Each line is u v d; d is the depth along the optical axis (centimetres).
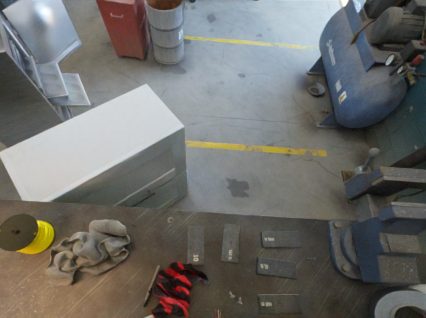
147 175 102.8
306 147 182.5
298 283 54.7
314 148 182.5
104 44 218.4
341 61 161.5
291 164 175.5
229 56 220.6
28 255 54.1
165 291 49.0
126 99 92.8
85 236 53.2
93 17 233.6
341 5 265.2
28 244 48.3
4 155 79.9
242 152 177.5
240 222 60.0
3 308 49.6
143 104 92.2
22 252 51.1
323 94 206.8
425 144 138.3
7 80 105.9
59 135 84.3
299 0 264.9
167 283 48.0
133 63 210.2
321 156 179.8
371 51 139.7
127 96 93.5
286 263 55.6
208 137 181.5
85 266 51.6
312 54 228.0
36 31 131.3
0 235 48.9
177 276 53.4
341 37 165.9
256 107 196.6
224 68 213.7
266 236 58.0
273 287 54.1
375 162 176.7
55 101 133.2
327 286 54.8
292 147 181.8
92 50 214.2
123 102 92.1
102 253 51.4
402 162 132.3
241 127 187.2
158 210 60.2
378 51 140.1
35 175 77.5
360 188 54.2
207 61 216.3
